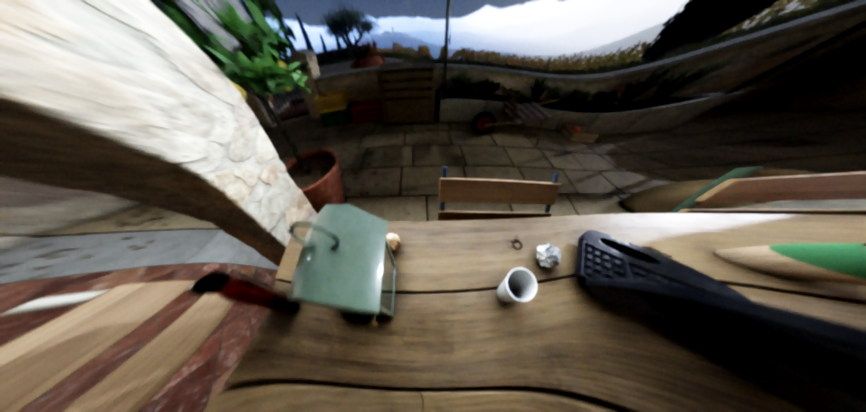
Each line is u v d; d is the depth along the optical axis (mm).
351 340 332
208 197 491
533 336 312
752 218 488
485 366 287
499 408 248
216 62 561
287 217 821
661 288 218
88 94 325
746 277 386
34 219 1487
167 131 373
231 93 484
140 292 361
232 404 271
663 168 1790
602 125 2319
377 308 209
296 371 286
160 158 364
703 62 2300
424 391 269
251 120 562
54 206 1519
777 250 379
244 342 859
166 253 1285
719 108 2726
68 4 342
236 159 512
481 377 275
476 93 2633
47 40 321
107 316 342
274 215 724
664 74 2135
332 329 345
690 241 439
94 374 877
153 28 389
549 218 516
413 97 2255
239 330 897
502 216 573
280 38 547
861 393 189
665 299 220
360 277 217
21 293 1183
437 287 409
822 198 515
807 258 366
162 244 1349
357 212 265
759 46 2290
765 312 184
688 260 405
